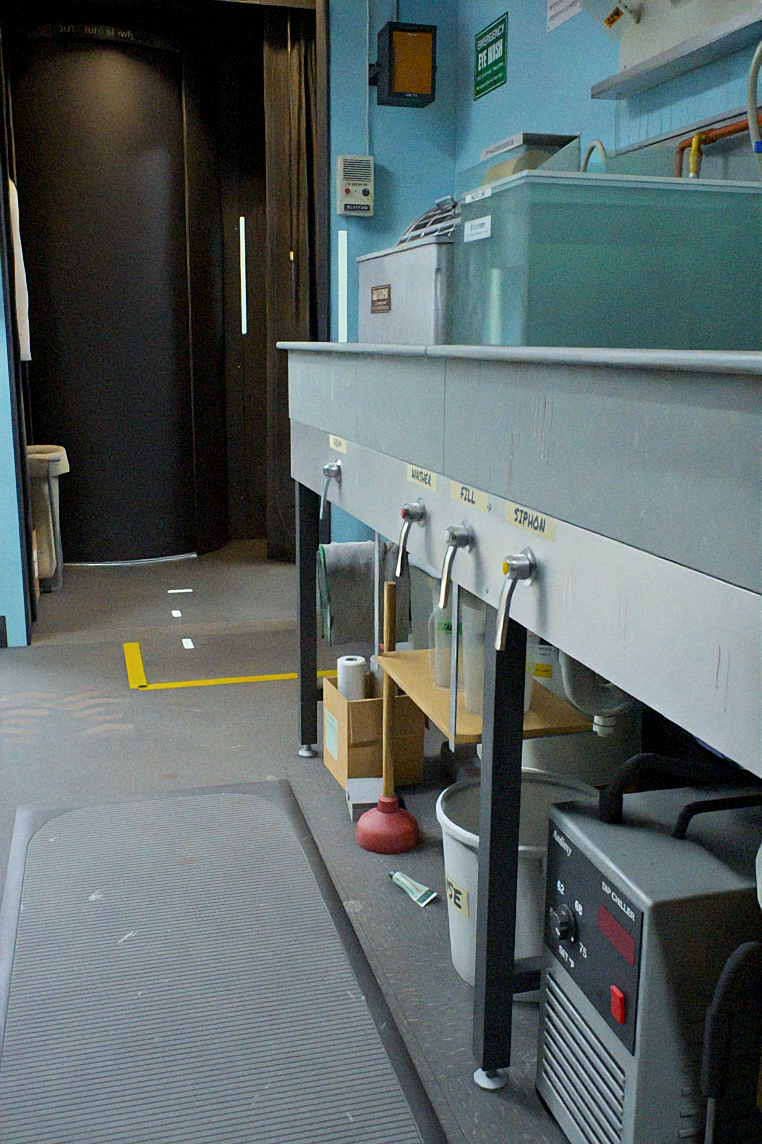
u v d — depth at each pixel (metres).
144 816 2.105
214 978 1.574
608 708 1.343
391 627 1.924
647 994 1.045
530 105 2.761
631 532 0.880
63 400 4.309
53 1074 1.366
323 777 2.308
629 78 2.110
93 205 4.149
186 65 4.233
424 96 3.071
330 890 1.828
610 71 2.351
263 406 4.932
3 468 3.149
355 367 1.722
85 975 1.579
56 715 2.674
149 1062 1.390
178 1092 1.335
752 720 0.734
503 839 1.272
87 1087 1.343
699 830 1.176
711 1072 1.009
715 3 1.926
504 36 2.892
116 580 4.165
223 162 4.650
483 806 1.283
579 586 0.981
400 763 2.257
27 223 4.187
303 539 2.306
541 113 2.700
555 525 1.023
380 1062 1.394
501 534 1.158
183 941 1.670
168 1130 1.271
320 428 1.996
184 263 4.392
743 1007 1.080
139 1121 1.286
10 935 1.683
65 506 4.407
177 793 2.212
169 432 4.463
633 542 0.878
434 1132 1.271
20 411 3.308
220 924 1.719
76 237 4.168
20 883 1.843
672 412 0.810
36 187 4.143
